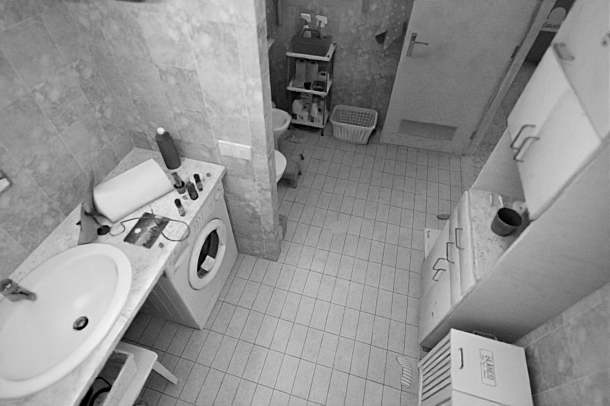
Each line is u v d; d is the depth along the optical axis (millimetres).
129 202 1491
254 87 1339
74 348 1250
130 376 1427
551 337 1325
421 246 2475
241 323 2085
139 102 1591
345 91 3247
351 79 3138
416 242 2500
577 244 1018
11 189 1255
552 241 1038
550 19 4127
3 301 1237
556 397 1224
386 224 2614
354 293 2222
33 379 1062
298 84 3097
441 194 2832
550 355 1307
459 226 1650
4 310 1214
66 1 1297
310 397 1812
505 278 1240
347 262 2383
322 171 3023
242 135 1555
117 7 1253
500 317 1448
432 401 1538
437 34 2452
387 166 3069
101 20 1315
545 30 4202
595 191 868
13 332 1199
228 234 2133
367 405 1786
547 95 1064
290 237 2529
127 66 1449
